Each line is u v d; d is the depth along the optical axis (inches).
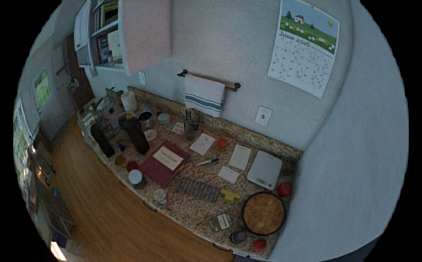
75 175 56.95
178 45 27.99
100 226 41.96
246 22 18.86
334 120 18.27
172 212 24.06
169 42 27.50
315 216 13.24
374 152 5.64
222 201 26.21
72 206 42.11
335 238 6.12
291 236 16.06
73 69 51.35
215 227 22.02
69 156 64.90
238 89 29.05
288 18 14.45
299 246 11.91
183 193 26.96
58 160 59.36
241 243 20.25
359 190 6.55
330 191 12.77
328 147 18.26
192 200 26.09
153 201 25.14
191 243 45.90
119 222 46.92
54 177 48.19
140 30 19.09
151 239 44.78
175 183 28.32
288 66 20.35
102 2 12.23
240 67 25.56
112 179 61.54
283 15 14.51
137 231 46.08
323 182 15.81
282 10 13.89
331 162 15.65
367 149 7.26
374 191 3.62
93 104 46.80
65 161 61.13
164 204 25.00
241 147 35.23
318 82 18.83
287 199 26.04
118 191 57.73
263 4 14.88
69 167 59.18
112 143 33.99
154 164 29.80
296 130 27.94
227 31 21.60
